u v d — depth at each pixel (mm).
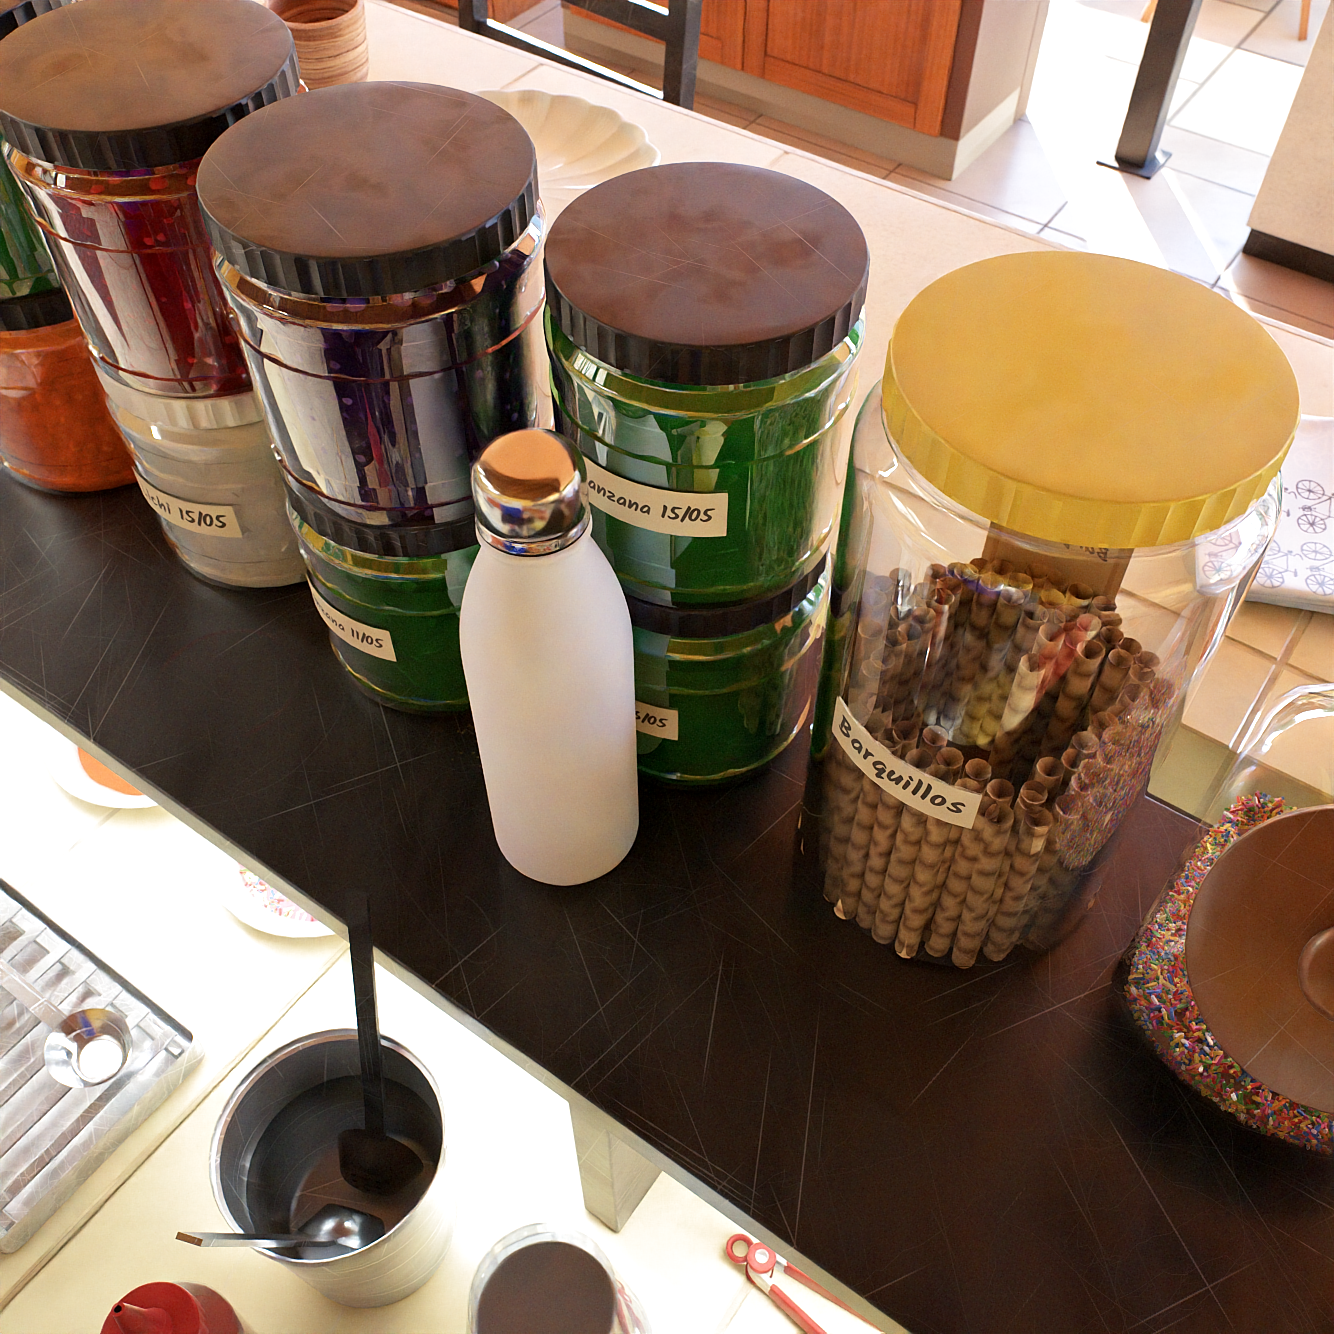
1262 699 772
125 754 709
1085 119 3314
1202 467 413
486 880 659
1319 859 468
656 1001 618
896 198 1110
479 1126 792
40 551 805
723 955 633
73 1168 752
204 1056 820
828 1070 597
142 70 591
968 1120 583
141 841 919
